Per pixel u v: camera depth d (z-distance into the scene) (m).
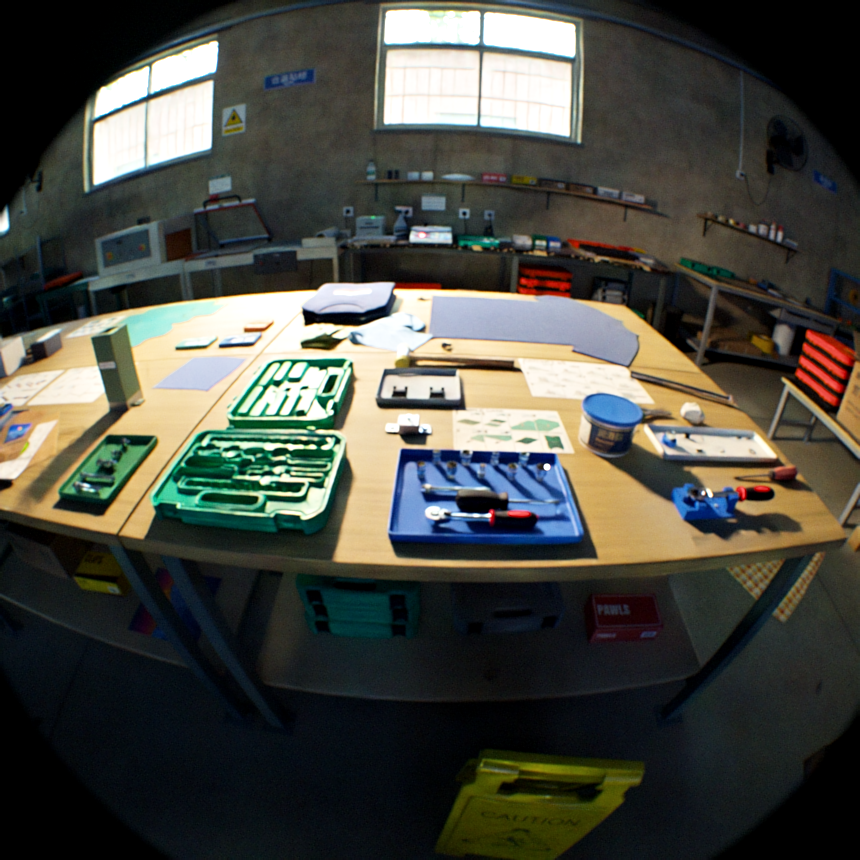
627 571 0.549
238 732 0.961
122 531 0.539
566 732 1.022
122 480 0.620
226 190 3.286
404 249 3.008
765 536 0.570
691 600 1.400
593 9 2.221
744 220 3.299
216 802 0.757
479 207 3.483
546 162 3.218
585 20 2.317
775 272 3.561
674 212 3.369
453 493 0.654
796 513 0.613
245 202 2.885
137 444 0.730
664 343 1.330
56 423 0.793
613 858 0.665
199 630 1.015
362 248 2.948
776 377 3.476
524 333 1.274
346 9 2.304
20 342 1.152
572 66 2.731
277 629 1.059
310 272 3.803
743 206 3.215
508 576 0.548
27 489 0.585
